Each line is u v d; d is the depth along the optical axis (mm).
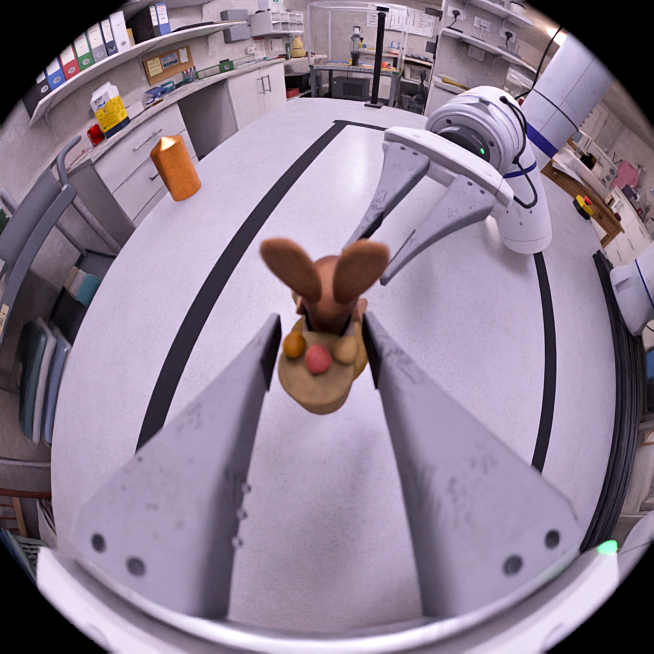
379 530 200
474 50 339
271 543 193
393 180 139
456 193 132
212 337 278
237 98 851
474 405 247
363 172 391
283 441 238
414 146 146
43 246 500
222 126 1019
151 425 237
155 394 251
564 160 550
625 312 228
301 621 139
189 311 291
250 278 306
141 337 278
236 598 152
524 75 792
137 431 233
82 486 184
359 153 421
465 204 130
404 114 555
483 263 318
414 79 1605
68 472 186
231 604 145
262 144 448
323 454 233
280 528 201
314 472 226
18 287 166
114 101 270
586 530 122
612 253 1141
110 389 250
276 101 1177
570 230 386
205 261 319
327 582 172
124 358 267
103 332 282
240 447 53
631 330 219
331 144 437
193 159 872
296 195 364
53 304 525
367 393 255
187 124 983
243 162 417
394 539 194
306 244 324
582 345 268
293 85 1586
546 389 246
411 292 298
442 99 601
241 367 72
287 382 96
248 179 389
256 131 486
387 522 203
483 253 326
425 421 51
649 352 593
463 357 267
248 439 59
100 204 604
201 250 327
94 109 227
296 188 372
